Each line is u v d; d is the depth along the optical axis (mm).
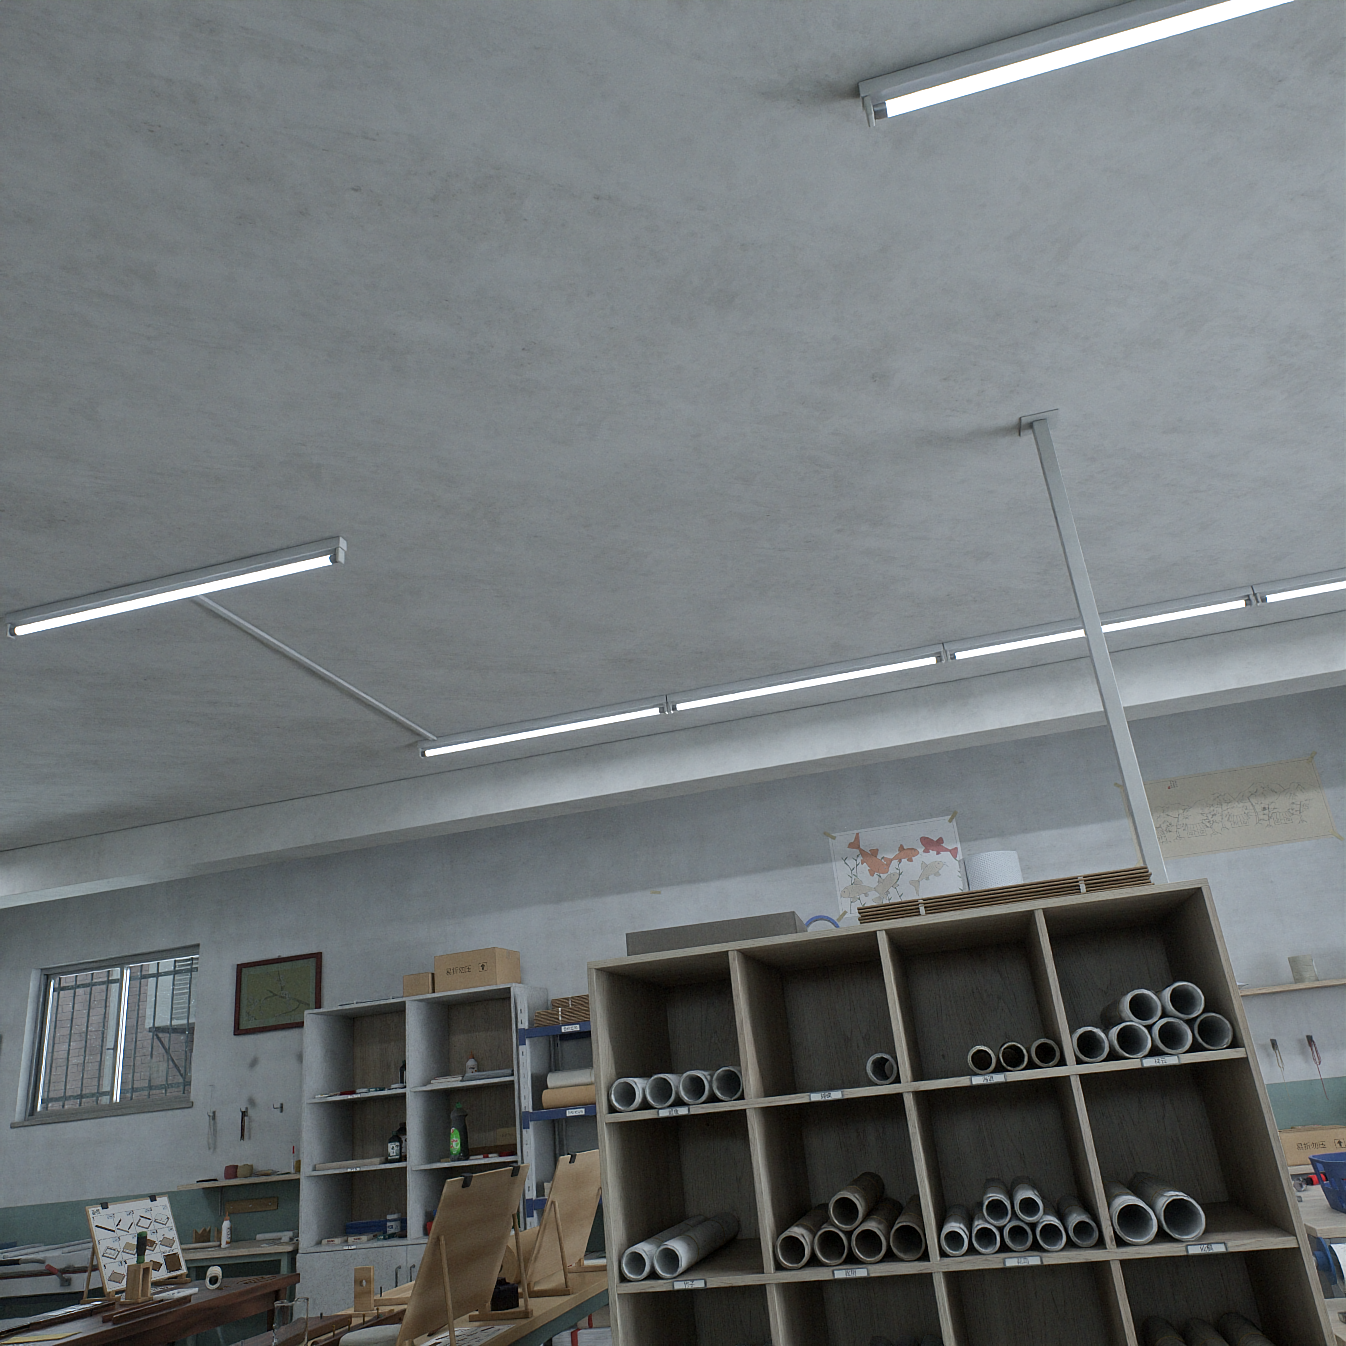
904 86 1942
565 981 5886
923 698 5006
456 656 4187
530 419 2815
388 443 2851
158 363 2477
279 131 1942
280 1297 4070
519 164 2060
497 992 5660
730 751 5164
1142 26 1852
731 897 5803
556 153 2045
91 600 3435
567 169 2082
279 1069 6146
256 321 2382
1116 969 2428
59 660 3874
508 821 5547
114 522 3075
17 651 3775
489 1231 2461
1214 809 5328
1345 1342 1900
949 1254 1908
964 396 2910
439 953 6127
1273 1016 4975
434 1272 2235
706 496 3260
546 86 1910
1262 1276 2057
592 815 6162
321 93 1879
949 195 2239
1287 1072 4890
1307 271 2572
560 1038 5758
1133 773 2667
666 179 2128
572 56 1861
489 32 1805
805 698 5030
